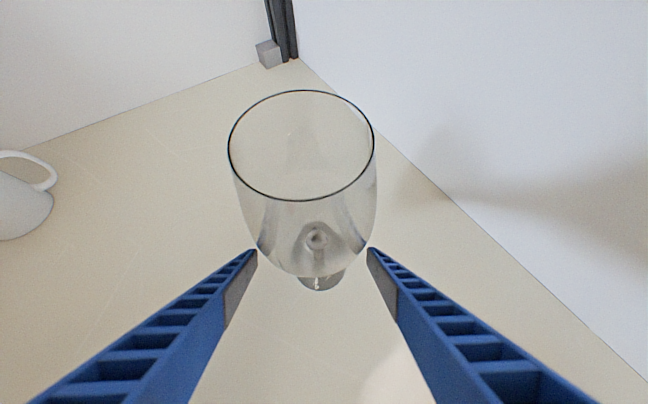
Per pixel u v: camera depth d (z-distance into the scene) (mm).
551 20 157
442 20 215
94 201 329
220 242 299
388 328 251
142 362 56
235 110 420
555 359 237
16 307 262
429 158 322
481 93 219
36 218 305
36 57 312
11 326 253
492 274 278
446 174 310
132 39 354
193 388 68
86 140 385
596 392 224
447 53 227
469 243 297
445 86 247
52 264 286
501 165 239
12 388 227
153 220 314
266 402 221
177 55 402
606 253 200
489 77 207
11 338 248
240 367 235
